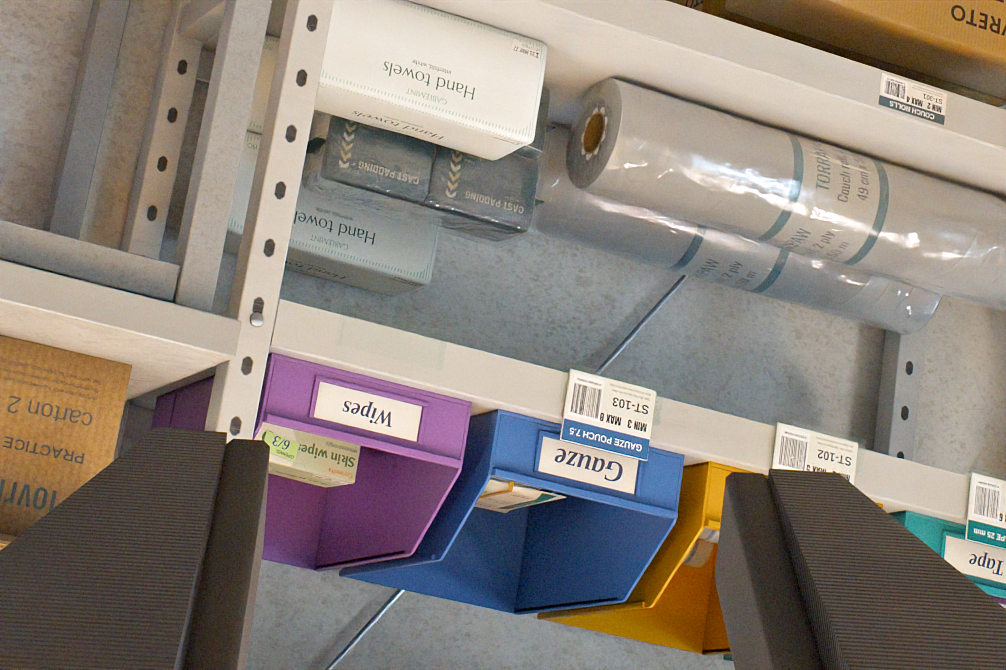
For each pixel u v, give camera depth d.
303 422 2.168
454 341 2.688
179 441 0.118
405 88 2.367
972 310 2.984
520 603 2.532
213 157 2.081
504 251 2.739
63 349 2.092
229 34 2.115
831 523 0.115
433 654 2.592
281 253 2.180
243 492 0.115
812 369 2.870
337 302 2.641
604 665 2.671
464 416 2.241
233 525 0.111
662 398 2.305
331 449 2.335
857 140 2.581
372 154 2.453
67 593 0.100
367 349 2.193
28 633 0.096
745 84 2.475
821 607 0.106
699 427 2.314
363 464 2.424
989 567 2.438
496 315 2.716
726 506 0.120
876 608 0.105
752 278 2.726
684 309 2.817
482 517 2.548
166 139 2.553
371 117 2.411
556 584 2.474
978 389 2.961
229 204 2.077
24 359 2.077
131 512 0.109
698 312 2.824
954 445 2.927
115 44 2.549
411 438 2.213
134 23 2.620
